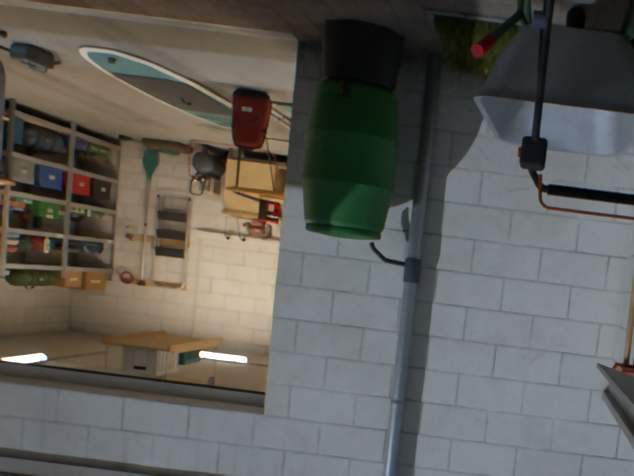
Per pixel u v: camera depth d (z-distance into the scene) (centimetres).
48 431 498.9
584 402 492.8
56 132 926.4
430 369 492.0
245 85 616.6
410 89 476.1
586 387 491.9
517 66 282.0
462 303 487.9
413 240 473.8
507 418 494.4
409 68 474.9
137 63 574.2
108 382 521.5
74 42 546.4
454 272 486.1
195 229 1057.7
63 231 948.6
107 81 668.6
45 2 459.1
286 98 646.8
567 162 479.0
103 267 1064.1
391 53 433.7
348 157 424.4
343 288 487.9
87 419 497.8
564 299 486.9
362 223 434.7
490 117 317.9
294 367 493.0
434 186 481.4
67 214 946.5
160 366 672.7
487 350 490.5
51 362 793.7
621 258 484.0
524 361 490.8
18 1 463.9
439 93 476.1
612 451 495.5
